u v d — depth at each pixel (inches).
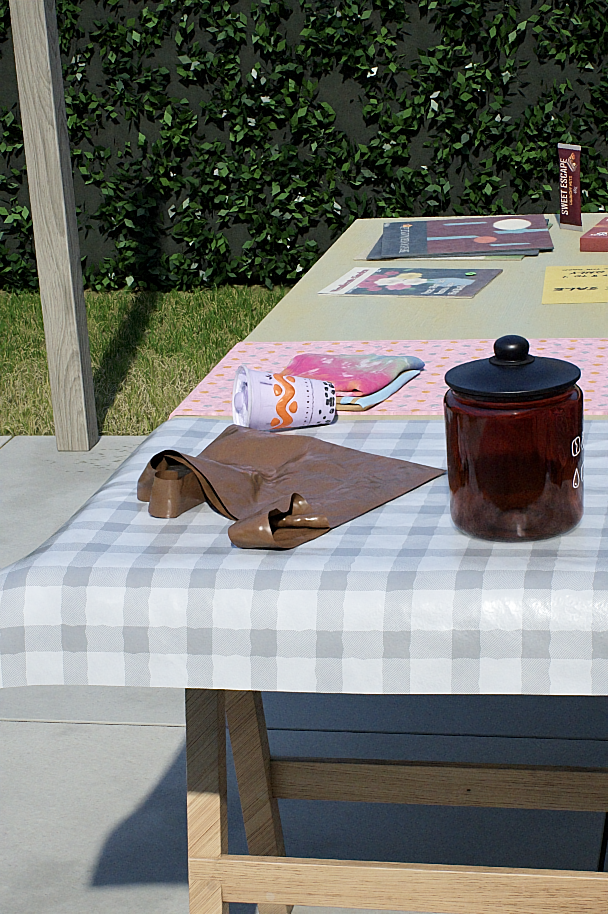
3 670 87.95
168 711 145.13
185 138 268.20
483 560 85.65
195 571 87.04
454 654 83.48
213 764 101.36
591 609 82.49
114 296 272.39
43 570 88.45
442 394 110.52
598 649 82.20
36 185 199.82
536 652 82.79
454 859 121.91
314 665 84.81
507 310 128.72
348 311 131.31
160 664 86.44
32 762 138.56
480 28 258.33
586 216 156.19
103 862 124.42
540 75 258.57
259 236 273.08
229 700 108.73
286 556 87.82
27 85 196.83
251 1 263.44
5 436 214.97
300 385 105.43
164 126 269.47
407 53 261.27
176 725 143.03
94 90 271.62
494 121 259.71
